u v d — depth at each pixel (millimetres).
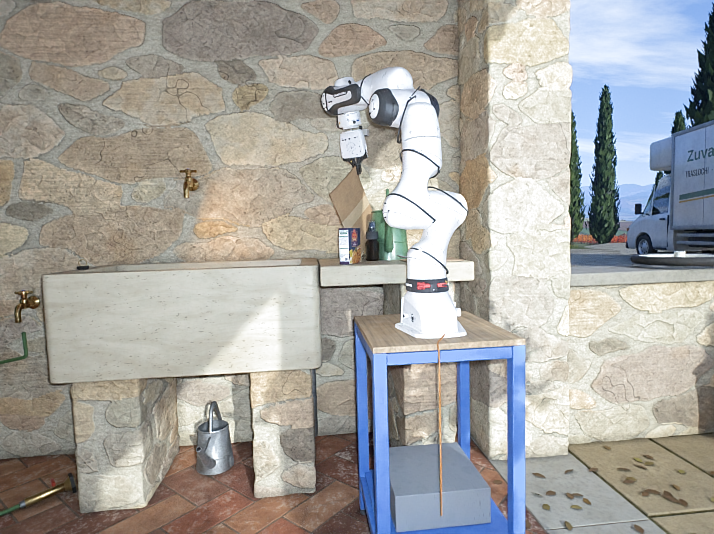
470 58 1891
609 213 46603
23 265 1907
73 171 1908
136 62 1902
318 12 1964
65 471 1842
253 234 2012
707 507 1492
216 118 1953
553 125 1757
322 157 2014
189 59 1925
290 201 2010
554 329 1826
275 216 2009
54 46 1864
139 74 1911
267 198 2002
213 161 1970
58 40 1864
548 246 1790
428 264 1224
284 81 1971
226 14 1922
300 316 1527
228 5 1922
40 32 1853
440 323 1159
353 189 1810
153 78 1913
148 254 1961
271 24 1947
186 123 1944
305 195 2016
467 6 1929
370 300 2082
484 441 1882
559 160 1772
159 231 1959
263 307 1512
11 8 1840
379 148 2035
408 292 1267
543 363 1828
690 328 1977
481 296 1866
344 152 1801
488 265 1783
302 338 1534
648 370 1966
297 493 1638
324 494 1627
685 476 1679
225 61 1940
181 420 2030
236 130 1963
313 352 1541
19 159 1885
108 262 1948
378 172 2049
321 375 2085
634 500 1541
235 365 1516
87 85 1888
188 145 1949
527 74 1738
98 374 1471
